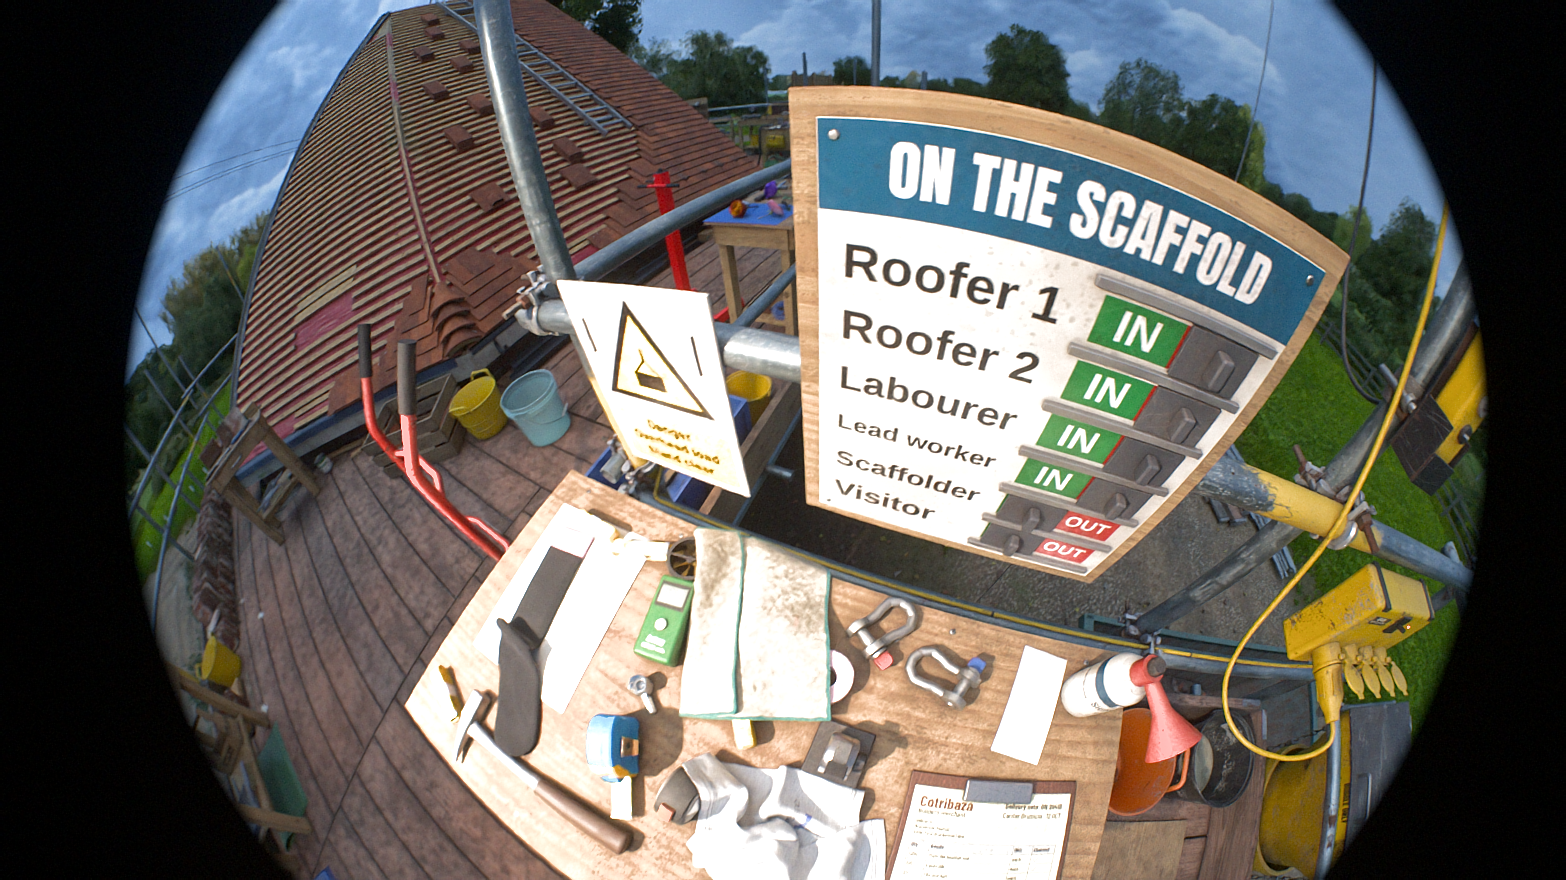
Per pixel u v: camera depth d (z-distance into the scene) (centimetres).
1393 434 13.6
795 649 45.4
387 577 126.2
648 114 342.8
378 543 136.8
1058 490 33.9
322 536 134.0
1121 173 15.4
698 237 362.2
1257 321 15.6
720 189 92.9
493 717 38.0
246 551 110.9
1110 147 14.9
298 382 147.7
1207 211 13.8
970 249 23.0
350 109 142.7
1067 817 28.5
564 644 47.0
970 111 17.2
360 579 121.0
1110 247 18.6
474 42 211.7
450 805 66.8
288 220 133.1
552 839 27.9
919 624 49.6
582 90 291.5
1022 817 29.9
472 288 193.2
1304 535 322.9
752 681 42.9
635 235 71.5
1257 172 1989.5
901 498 44.0
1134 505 30.3
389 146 163.6
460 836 59.8
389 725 79.6
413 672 98.0
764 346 40.5
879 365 32.6
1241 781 45.6
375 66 145.9
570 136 278.9
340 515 146.0
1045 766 34.1
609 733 33.6
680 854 29.3
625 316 42.8
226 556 96.4
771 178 111.5
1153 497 29.2
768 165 542.7
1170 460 25.5
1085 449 29.5
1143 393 23.7
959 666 43.8
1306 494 22.7
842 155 21.7
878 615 49.2
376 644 101.4
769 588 51.7
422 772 71.7
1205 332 18.0
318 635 94.2
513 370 231.8
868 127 19.8
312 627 95.7
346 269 160.4
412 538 141.2
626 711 41.6
